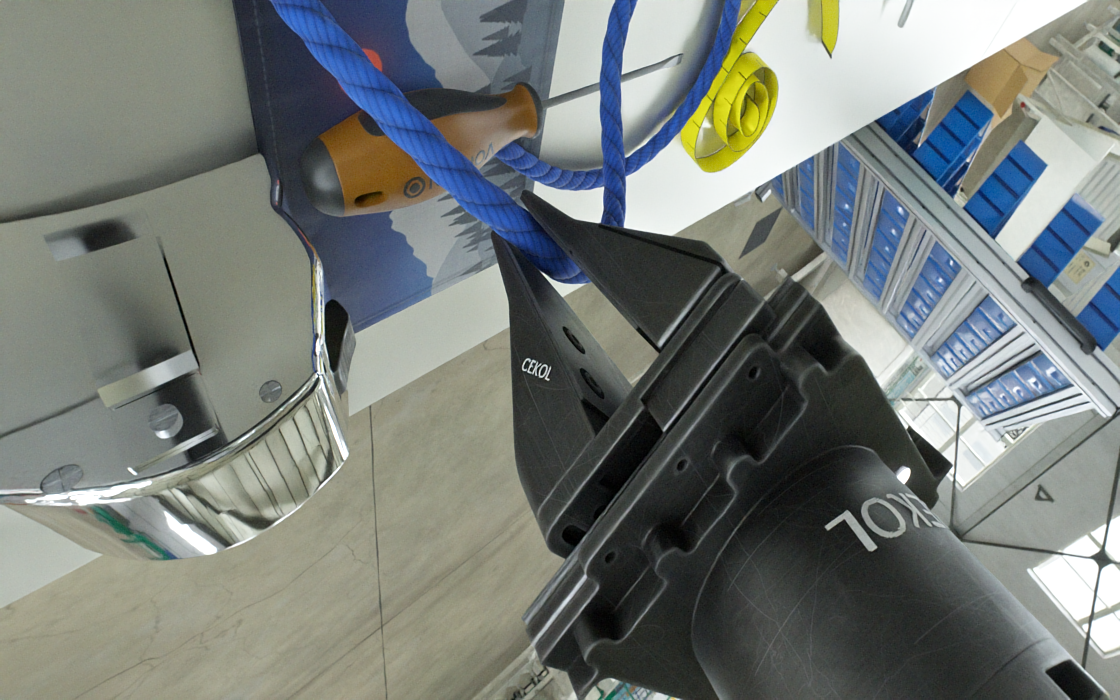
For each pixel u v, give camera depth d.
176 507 0.162
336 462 0.204
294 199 0.236
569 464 0.130
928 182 1.609
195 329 0.174
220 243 0.188
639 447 0.133
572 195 0.373
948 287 1.792
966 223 1.579
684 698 0.147
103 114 0.178
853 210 2.045
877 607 0.109
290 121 0.215
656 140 0.389
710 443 0.122
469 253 0.333
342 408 0.206
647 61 0.344
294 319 0.182
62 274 0.170
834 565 0.116
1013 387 1.871
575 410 0.136
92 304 0.167
